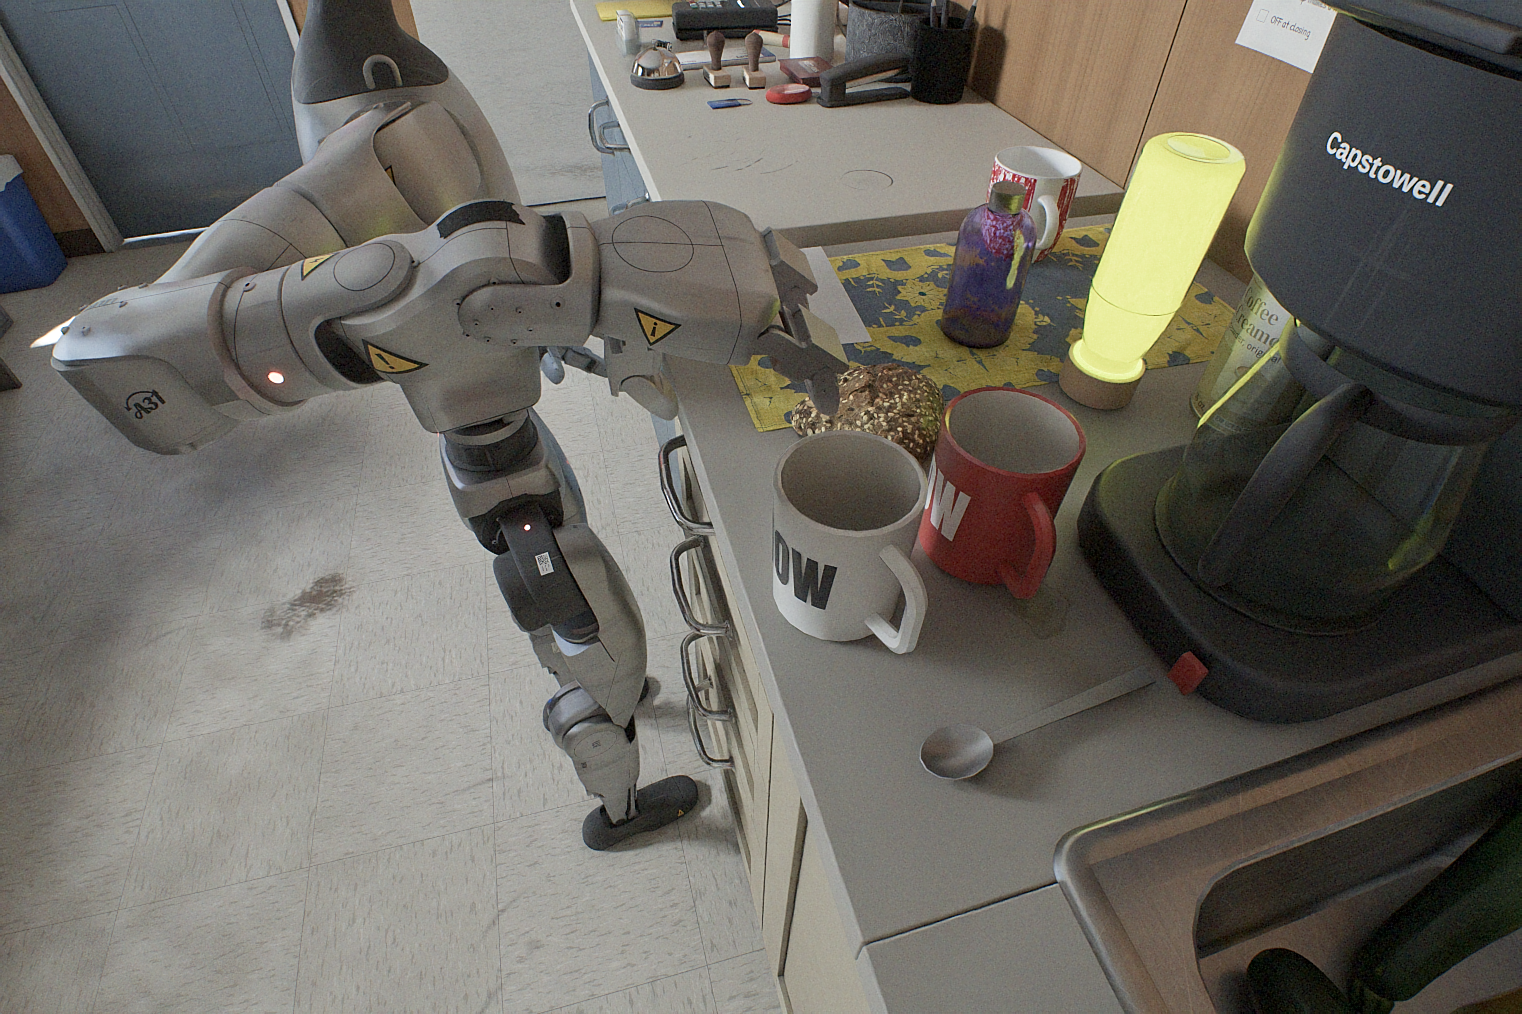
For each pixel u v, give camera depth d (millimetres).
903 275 736
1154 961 313
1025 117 1033
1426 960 414
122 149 2578
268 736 1356
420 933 1128
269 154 2731
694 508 923
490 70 2585
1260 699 376
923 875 342
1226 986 451
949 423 443
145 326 304
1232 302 711
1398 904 483
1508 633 388
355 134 406
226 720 1377
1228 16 695
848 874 343
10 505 1776
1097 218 839
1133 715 400
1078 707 396
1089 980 311
